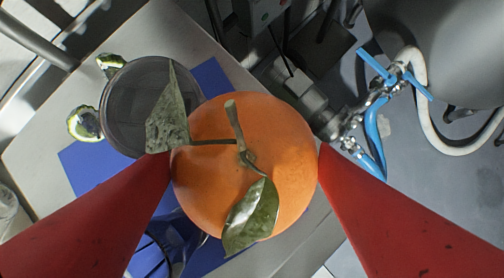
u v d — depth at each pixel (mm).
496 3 613
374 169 1061
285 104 127
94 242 57
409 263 54
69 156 362
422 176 1346
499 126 1397
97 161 362
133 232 79
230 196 103
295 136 114
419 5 861
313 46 1420
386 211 68
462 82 966
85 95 379
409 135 1375
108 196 70
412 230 59
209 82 382
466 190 1340
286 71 1042
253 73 1403
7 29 255
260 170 95
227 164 103
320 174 122
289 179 109
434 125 1386
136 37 394
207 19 747
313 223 361
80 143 365
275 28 1218
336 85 1404
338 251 1284
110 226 65
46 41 327
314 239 444
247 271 350
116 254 67
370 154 1356
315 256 440
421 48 978
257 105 116
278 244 356
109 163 362
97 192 71
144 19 398
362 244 77
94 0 422
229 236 106
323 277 1253
